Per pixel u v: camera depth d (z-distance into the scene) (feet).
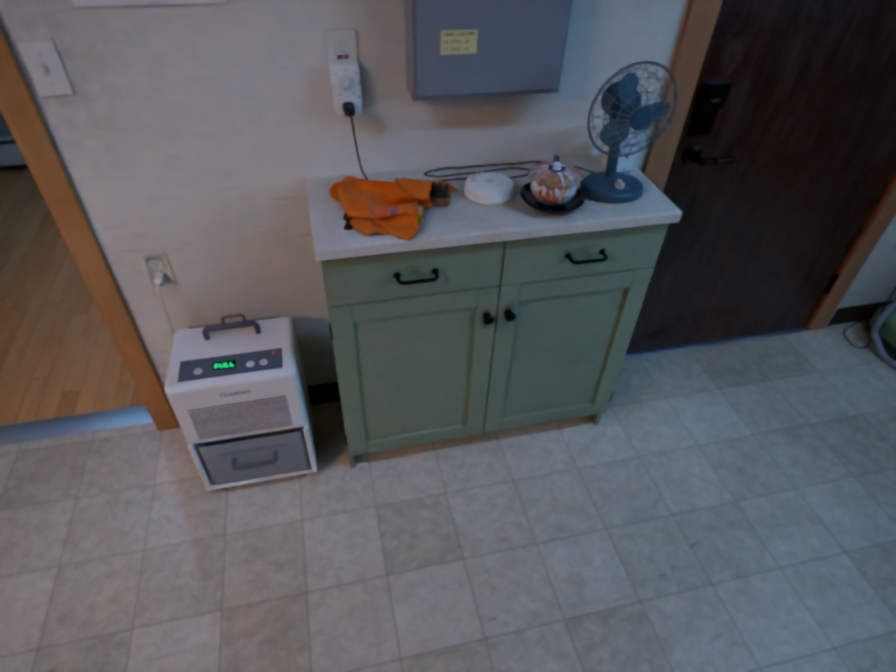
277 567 5.539
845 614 5.366
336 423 6.833
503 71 4.524
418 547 5.728
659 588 5.496
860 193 6.775
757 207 6.552
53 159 4.472
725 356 7.865
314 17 4.281
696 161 5.739
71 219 4.813
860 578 5.624
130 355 5.872
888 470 6.566
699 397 7.301
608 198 4.869
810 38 5.308
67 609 5.202
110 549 5.623
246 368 5.137
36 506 5.936
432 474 6.354
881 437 6.913
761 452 6.700
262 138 4.783
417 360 5.437
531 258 4.887
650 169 5.804
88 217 4.891
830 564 5.721
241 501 6.045
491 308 5.167
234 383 5.052
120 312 5.512
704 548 5.807
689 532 5.931
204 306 5.748
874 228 7.154
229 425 5.377
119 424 6.721
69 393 7.056
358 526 5.875
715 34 5.075
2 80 4.053
